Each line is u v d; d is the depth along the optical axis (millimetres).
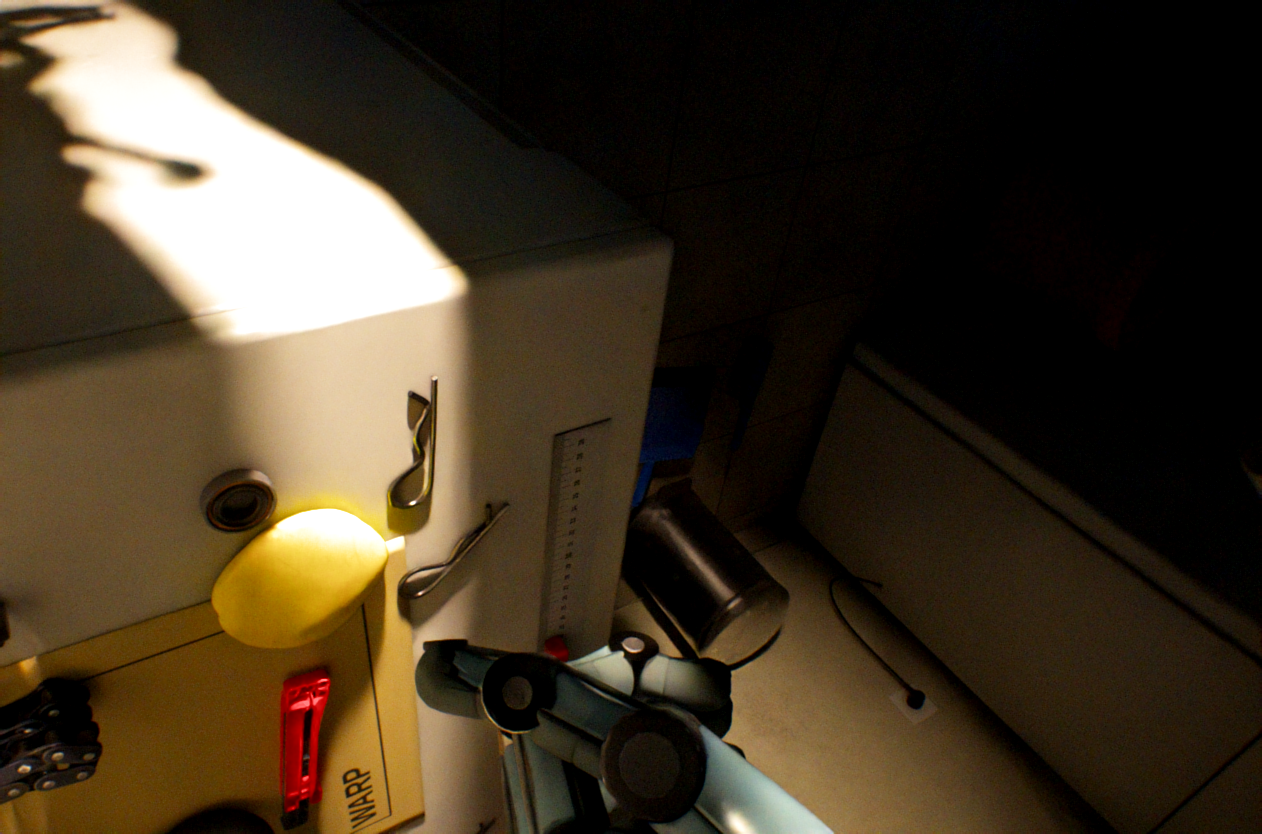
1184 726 1543
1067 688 1740
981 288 2213
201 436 340
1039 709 1816
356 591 415
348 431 375
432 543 448
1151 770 1624
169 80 528
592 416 450
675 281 1642
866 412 2024
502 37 1185
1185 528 1557
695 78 1383
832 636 2109
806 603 2186
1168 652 1532
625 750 185
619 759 186
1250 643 1405
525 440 435
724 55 1384
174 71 541
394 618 468
